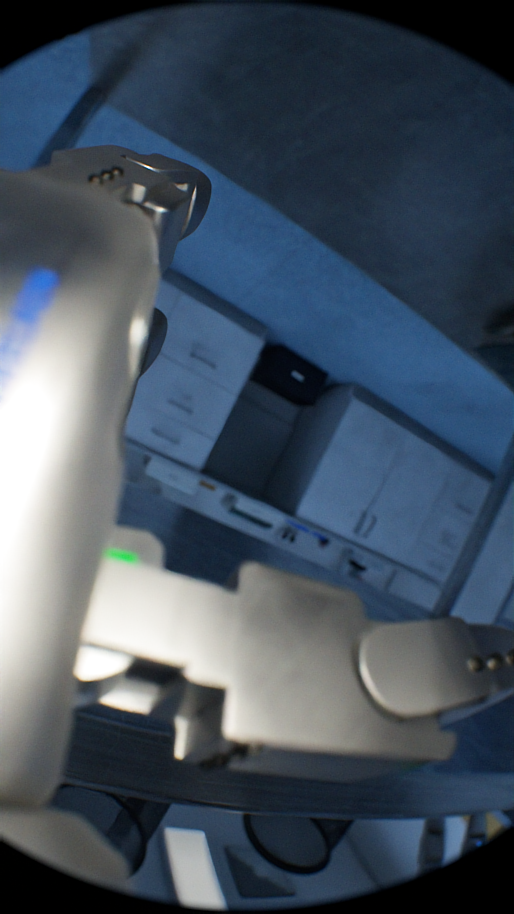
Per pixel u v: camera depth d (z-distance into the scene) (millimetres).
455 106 426
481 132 443
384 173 597
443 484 2576
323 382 2416
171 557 495
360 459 2369
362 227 753
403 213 663
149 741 178
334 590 67
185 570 473
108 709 177
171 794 185
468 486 2644
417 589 3020
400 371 1873
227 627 52
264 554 788
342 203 714
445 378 1701
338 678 53
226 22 434
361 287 1341
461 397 1806
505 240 600
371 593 935
